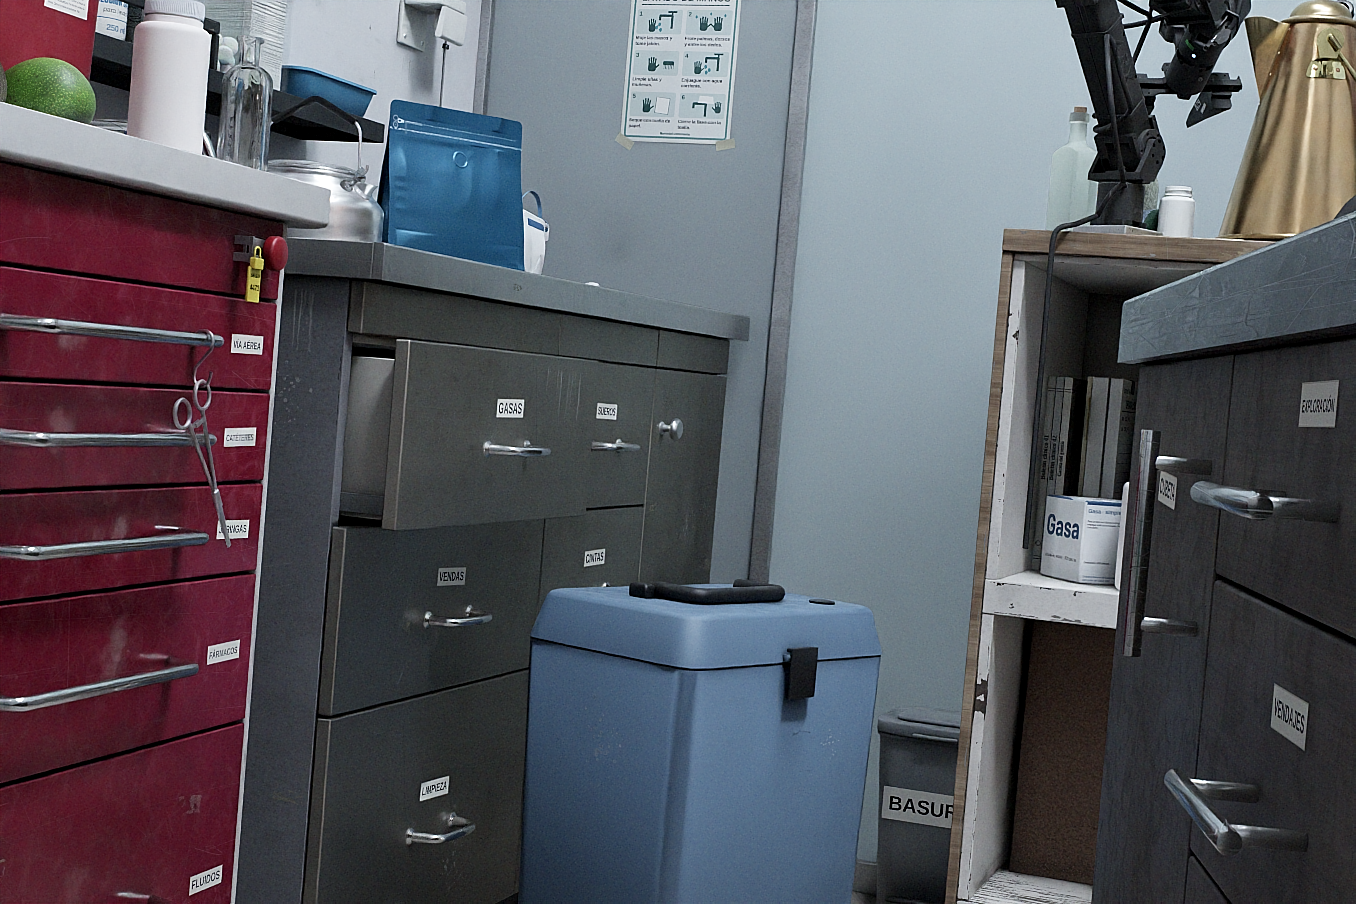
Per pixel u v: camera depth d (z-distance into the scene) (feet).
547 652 7.937
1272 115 8.277
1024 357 8.629
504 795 8.543
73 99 5.400
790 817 8.015
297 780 7.106
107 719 5.700
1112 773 4.980
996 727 8.790
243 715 6.459
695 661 7.486
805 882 8.141
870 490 10.684
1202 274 3.966
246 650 6.439
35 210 5.166
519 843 8.742
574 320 8.797
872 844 10.678
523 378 7.876
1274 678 3.238
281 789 7.129
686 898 7.568
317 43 9.806
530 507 8.051
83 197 5.363
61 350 5.329
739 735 7.706
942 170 10.549
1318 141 8.147
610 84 11.208
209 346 5.818
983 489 8.480
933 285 10.566
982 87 10.476
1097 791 9.020
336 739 7.117
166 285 5.867
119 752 5.831
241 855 7.186
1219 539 3.820
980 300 10.478
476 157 8.286
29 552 5.082
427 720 7.786
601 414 9.185
